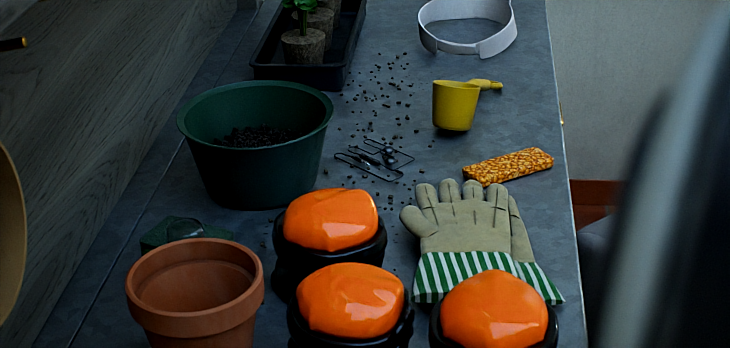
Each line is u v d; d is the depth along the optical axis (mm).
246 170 1245
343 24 1844
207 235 1185
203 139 1351
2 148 861
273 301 1124
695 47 148
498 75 1639
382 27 1837
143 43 1404
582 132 2861
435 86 1438
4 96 985
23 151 1033
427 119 1507
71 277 1169
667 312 126
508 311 934
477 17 1866
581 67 2768
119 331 1082
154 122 1464
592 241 1464
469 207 1220
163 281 1009
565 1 2684
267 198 1278
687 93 138
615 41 2722
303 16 1610
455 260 1129
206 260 1025
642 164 153
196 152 1266
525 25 1830
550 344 936
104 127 1265
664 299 137
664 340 126
